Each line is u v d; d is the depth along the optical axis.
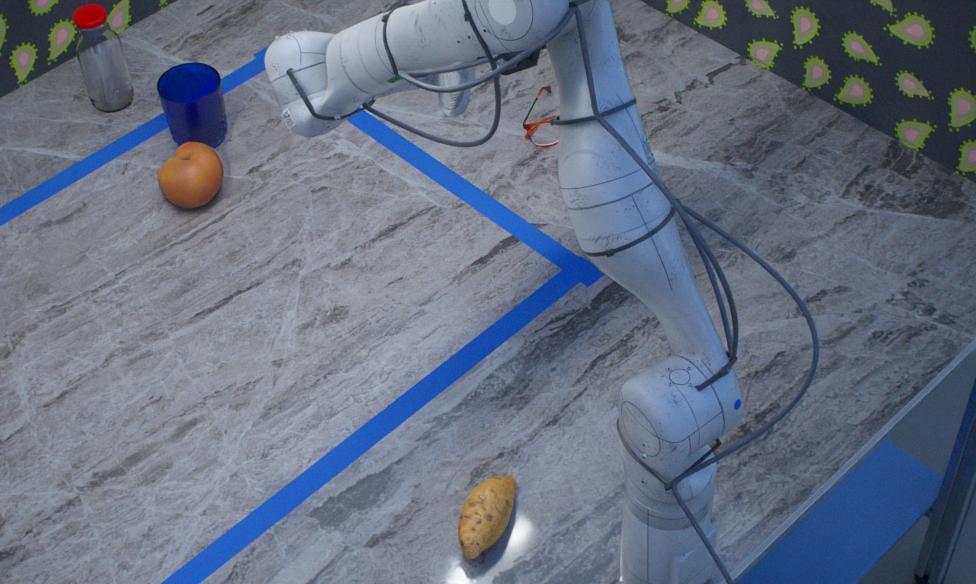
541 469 1.776
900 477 2.463
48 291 1.996
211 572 1.696
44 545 1.728
